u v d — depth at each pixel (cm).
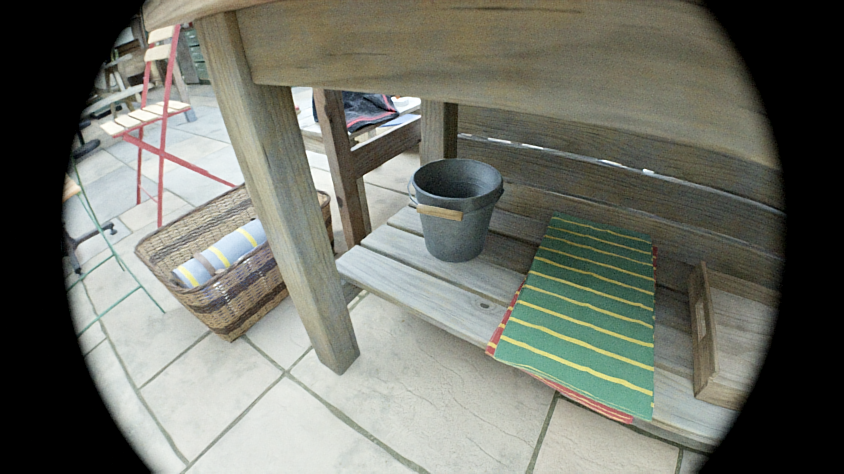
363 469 59.4
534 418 66.5
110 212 147.8
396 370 77.5
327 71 30.4
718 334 50.6
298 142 46.8
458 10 21.1
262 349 83.1
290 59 32.3
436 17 22.1
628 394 43.0
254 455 60.9
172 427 64.1
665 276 64.5
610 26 16.9
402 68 25.9
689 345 50.5
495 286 64.6
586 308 56.0
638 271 63.4
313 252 56.4
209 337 85.8
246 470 58.3
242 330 85.1
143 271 109.4
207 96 381.8
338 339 71.0
